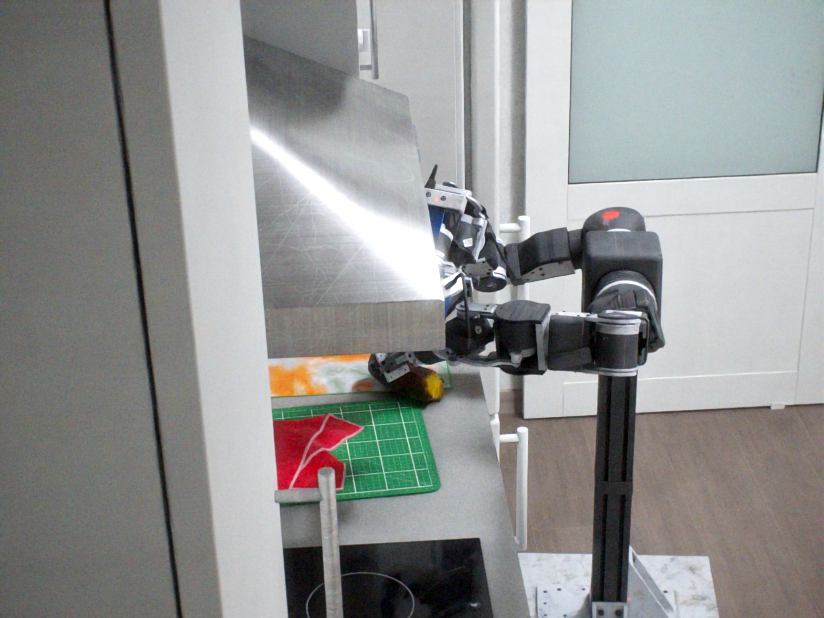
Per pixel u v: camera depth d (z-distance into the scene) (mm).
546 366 2125
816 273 4160
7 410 602
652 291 2355
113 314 585
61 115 549
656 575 2889
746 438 4205
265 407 1045
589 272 2380
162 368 599
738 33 3849
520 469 3121
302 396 2681
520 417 4338
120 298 583
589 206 4031
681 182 4016
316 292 1431
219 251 728
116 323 587
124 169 564
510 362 2125
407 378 2634
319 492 1103
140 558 637
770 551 3735
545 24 3802
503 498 2378
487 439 2536
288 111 1635
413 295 1432
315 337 1440
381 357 2224
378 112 1827
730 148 3989
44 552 633
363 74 2678
